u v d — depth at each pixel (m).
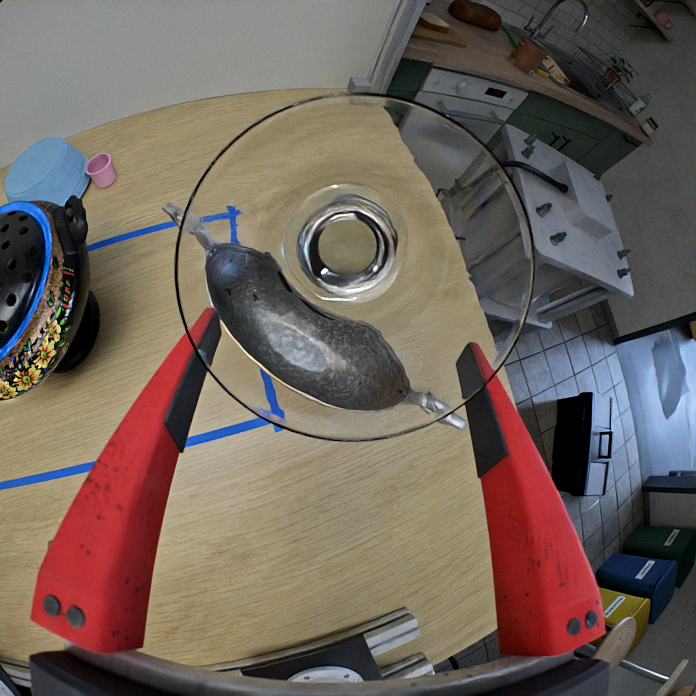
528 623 0.054
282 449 0.415
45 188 0.330
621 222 1.536
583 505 1.494
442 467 0.461
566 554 0.060
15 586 0.245
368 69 0.552
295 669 0.302
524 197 0.643
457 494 0.457
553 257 0.618
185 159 0.469
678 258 1.224
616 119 0.948
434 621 0.402
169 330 0.411
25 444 0.316
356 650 0.328
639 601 0.950
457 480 0.462
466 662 1.142
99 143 0.435
